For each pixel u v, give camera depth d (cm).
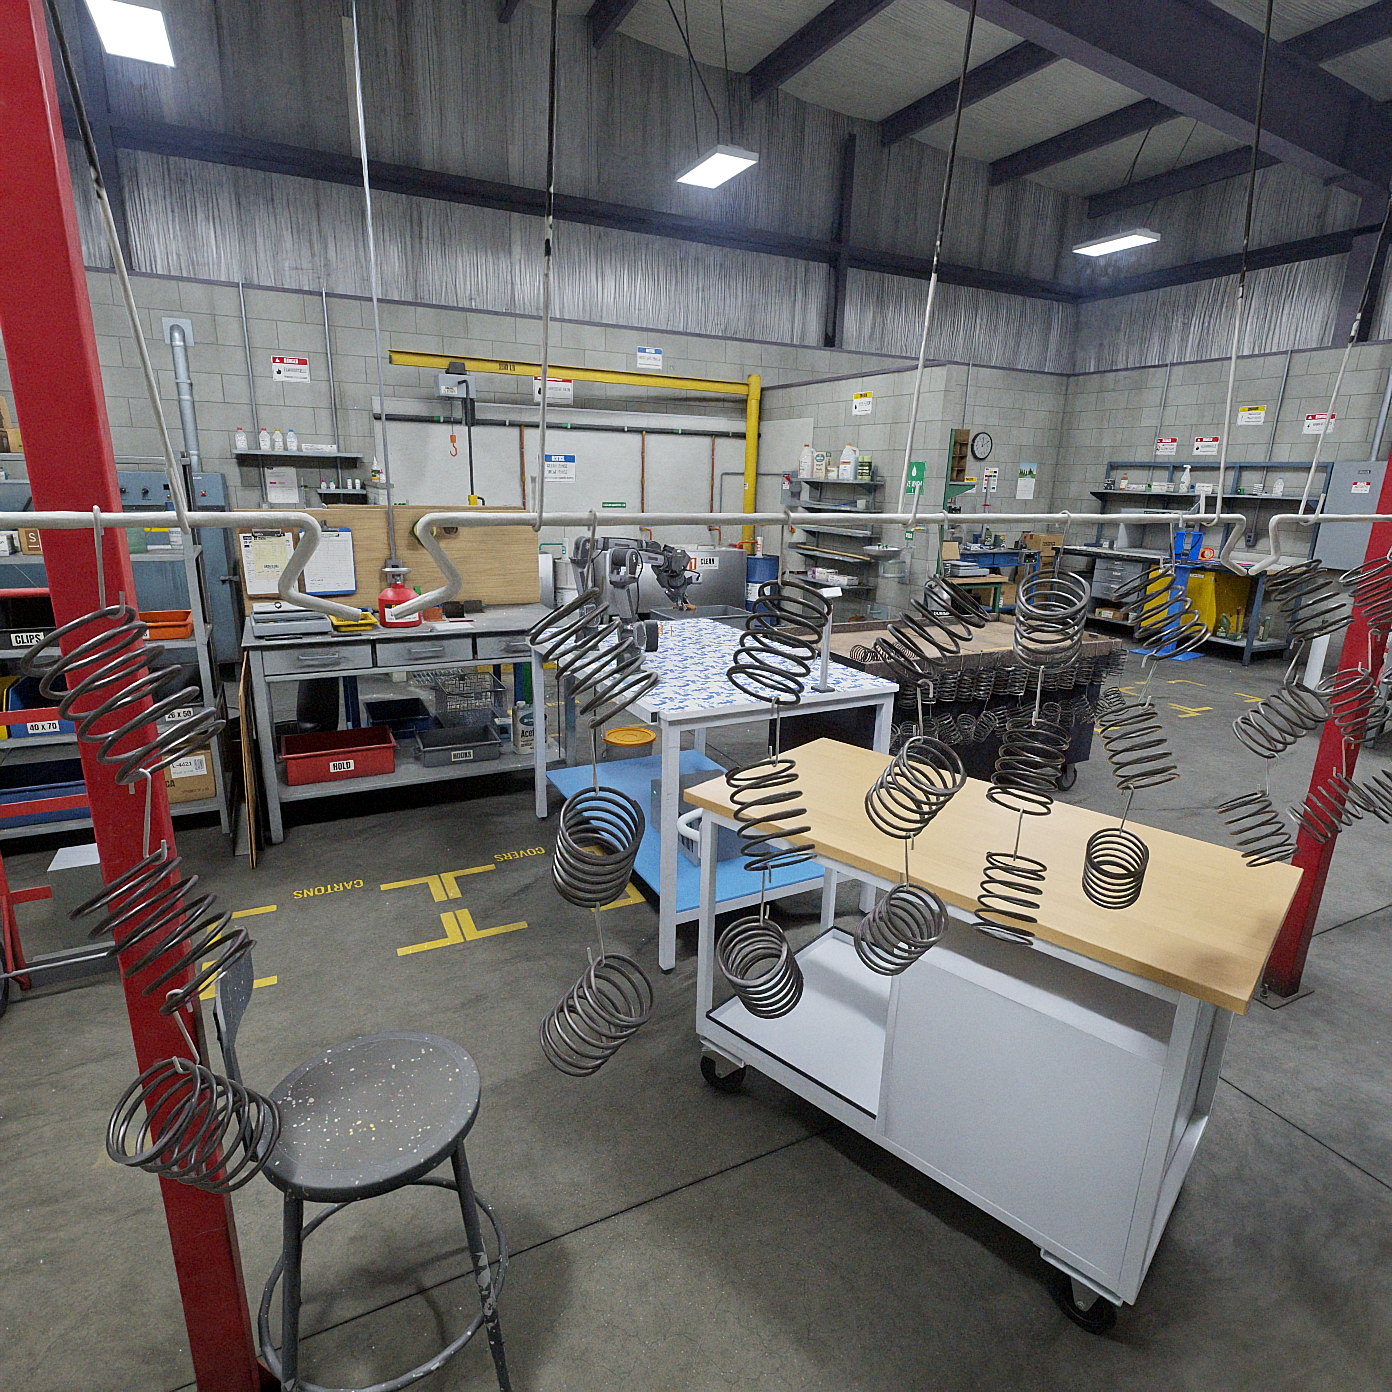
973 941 172.6
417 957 277.8
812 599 763.6
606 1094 219.1
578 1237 178.1
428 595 66.3
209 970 61.8
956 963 164.6
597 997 79.3
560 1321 160.5
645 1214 184.1
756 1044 202.7
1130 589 112.8
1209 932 145.2
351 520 397.5
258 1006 250.7
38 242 88.5
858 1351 156.5
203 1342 129.1
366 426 660.8
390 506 401.4
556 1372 151.4
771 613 80.3
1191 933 144.7
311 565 392.4
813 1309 164.1
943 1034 165.4
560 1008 87.8
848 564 709.8
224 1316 129.6
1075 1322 162.4
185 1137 119.7
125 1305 161.3
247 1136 129.1
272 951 279.0
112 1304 161.4
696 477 800.6
